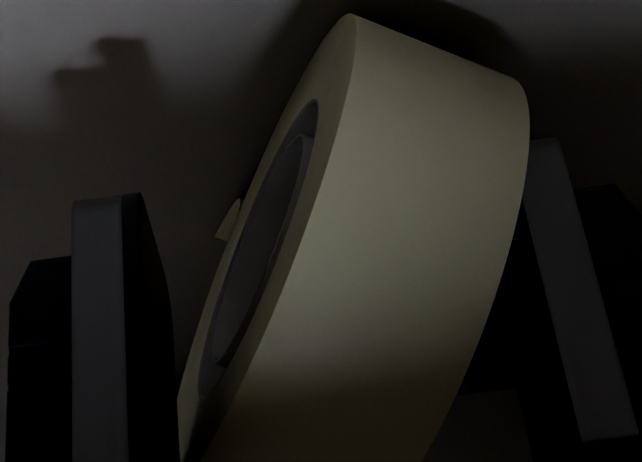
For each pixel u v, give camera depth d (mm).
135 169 202
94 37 184
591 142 183
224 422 143
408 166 143
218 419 146
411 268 140
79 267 147
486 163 146
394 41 155
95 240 149
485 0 168
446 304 141
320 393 141
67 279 151
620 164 185
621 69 173
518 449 197
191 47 182
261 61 182
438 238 141
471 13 170
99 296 145
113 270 147
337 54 160
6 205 213
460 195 143
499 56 175
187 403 172
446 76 153
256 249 178
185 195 205
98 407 137
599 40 170
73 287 146
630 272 147
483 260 142
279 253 148
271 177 175
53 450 139
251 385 141
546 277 142
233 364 150
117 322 143
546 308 140
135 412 137
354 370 141
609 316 143
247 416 143
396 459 145
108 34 183
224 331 173
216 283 187
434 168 143
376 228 140
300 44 179
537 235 145
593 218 151
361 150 142
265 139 193
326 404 142
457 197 143
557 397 134
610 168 186
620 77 174
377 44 152
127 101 192
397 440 144
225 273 182
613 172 186
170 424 154
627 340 142
